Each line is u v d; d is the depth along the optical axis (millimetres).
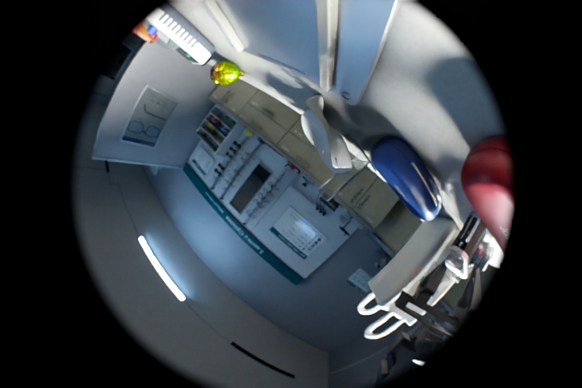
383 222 1499
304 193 1769
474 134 57
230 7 86
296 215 1777
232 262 1989
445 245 160
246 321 1632
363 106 155
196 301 1414
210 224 2055
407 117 112
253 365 1003
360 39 68
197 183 2044
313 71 144
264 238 1860
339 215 1693
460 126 65
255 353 1194
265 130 1473
